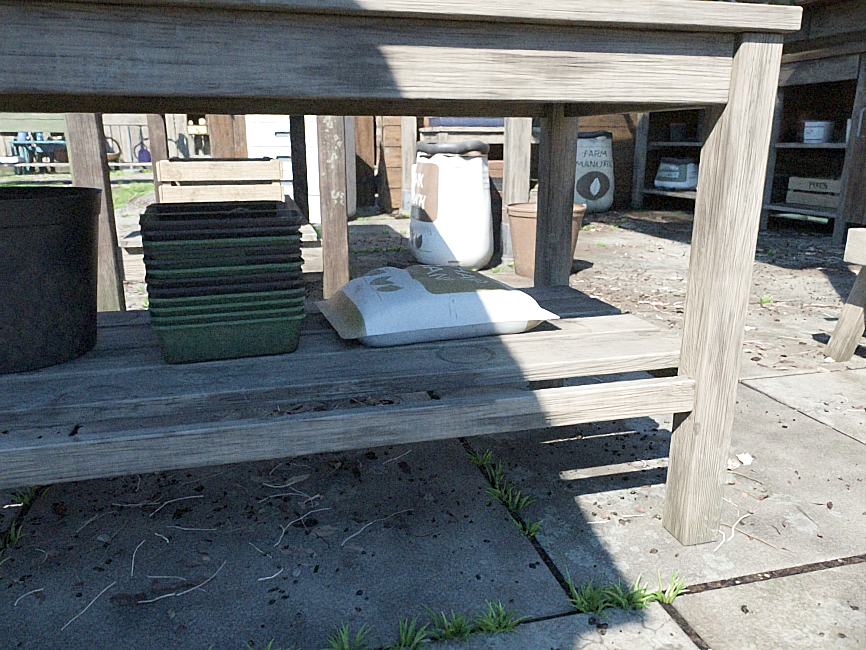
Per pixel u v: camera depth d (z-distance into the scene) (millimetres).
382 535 854
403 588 753
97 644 672
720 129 716
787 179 3805
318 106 1032
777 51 688
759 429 1170
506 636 682
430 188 2448
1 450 606
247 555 814
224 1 541
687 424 806
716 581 775
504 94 638
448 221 2455
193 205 870
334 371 745
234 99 1000
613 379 1412
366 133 4627
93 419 659
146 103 971
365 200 4736
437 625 688
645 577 774
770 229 3775
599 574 780
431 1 580
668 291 2227
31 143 9456
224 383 708
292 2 553
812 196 3509
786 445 1109
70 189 864
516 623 707
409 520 887
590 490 966
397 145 4492
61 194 837
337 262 1853
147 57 554
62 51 538
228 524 879
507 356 797
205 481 989
